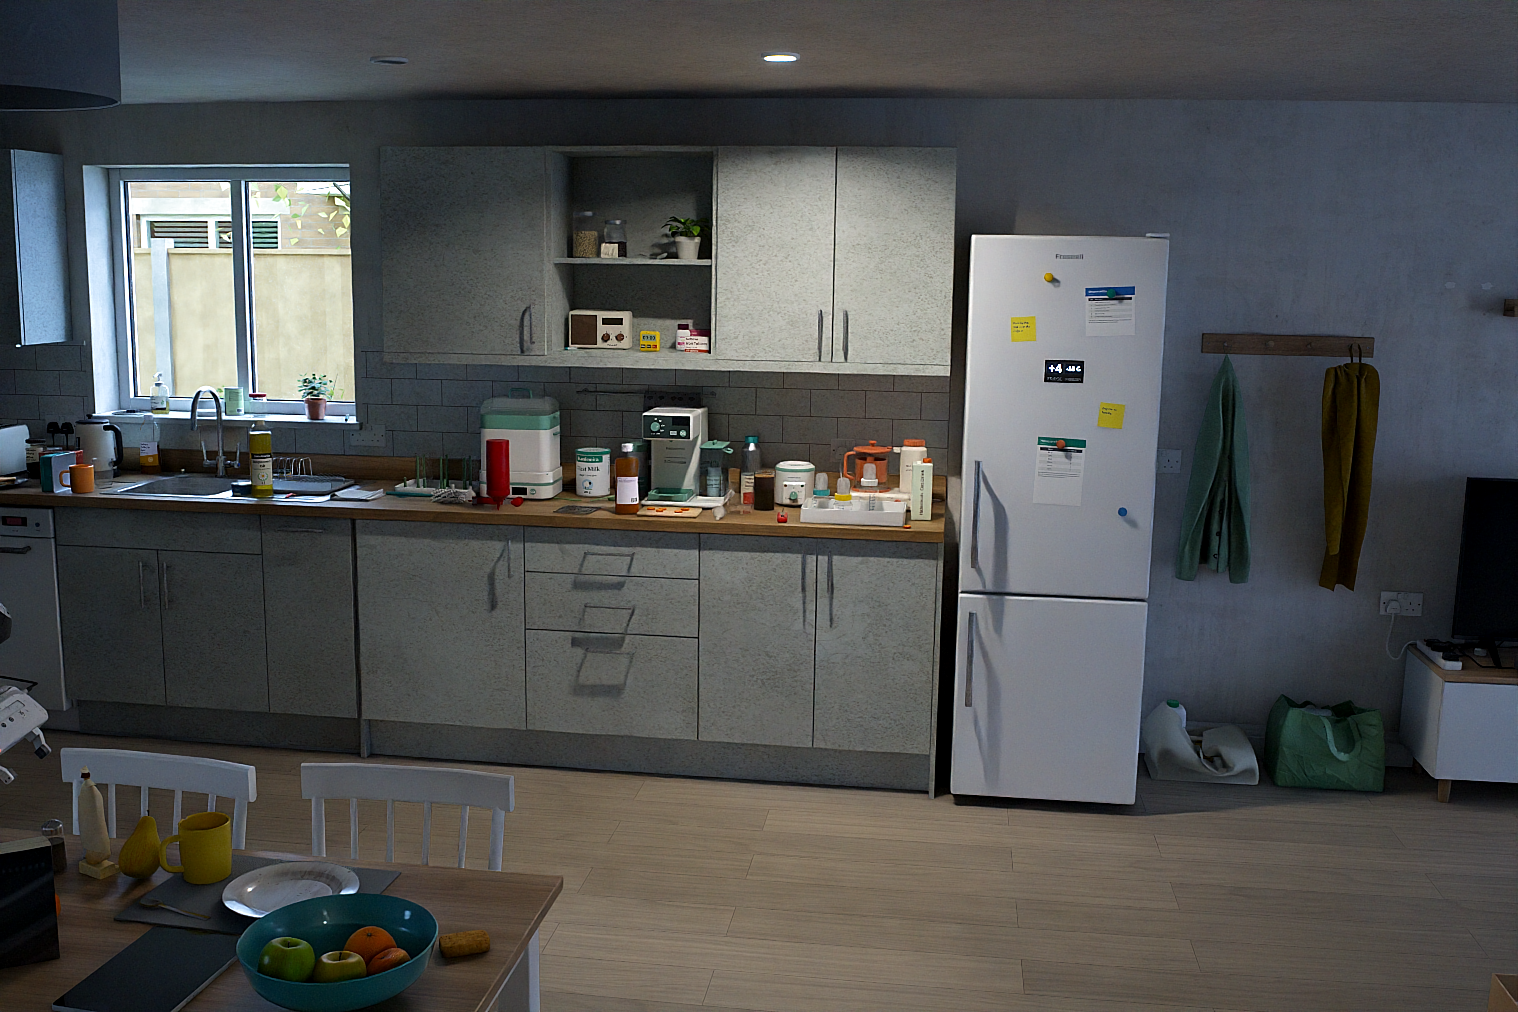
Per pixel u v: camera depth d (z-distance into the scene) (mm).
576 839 4352
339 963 1883
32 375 5610
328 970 1877
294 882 2279
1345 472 4816
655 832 4416
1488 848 4343
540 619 4825
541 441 5007
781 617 4703
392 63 4166
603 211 5164
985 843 4363
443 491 4962
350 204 5312
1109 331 4351
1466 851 4320
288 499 4969
